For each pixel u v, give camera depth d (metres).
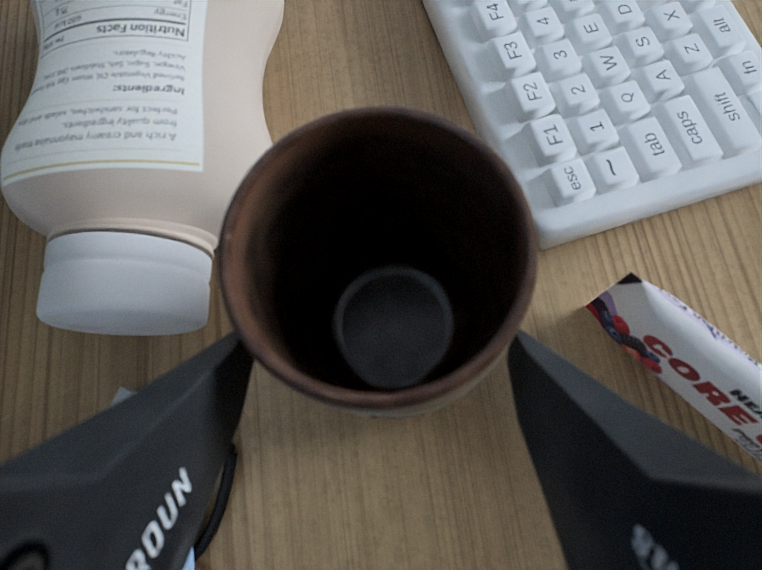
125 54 0.172
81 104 0.166
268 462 0.184
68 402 0.193
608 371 0.189
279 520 0.178
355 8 0.243
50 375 0.196
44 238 0.214
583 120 0.193
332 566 0.173
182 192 0.165
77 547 0.066
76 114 0.164
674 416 0.183
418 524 0.176
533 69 0.205
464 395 0.188
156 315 0.160
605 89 0.199
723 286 0.196
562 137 0.191
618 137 0.192
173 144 0.164
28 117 0.171
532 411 0.109
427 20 0.240
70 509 0.064
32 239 0.214
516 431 0.184
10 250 0.213
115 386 0.194
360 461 0.183
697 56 0.203
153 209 0.164
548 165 0.194
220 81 0.179
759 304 0.194
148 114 0.164
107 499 0.071
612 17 0.210
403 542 0.174
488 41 0.212
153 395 0.090
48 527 0.060
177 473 0.090
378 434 0.185
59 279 0.153
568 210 0.188
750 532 0.055
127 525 0.076
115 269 0.154
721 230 0.203
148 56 0.172
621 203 0.189
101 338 0.200
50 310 0.153
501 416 0.185
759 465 0.177
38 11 0.189
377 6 0.243
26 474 0.069
